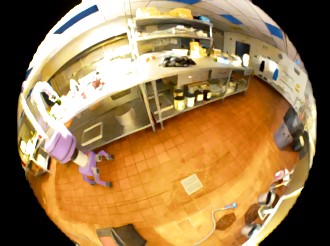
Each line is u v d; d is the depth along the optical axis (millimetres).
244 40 2619
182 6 1080
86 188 882
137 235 476
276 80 2145
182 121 1633
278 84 2115
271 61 1826
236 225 413
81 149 1103
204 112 1734
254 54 2628
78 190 818
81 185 897
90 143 1175
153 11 700
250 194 656
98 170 841
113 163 1206
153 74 872
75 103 792
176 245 395
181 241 440
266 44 1380
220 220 559
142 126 1305
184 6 1069
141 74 930
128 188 964
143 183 1012
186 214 711
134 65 1428
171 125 1596
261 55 2258
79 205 626
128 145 1406
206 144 1293
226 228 439
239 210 565
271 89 2635
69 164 1133
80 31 778
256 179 762
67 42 767
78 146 1145
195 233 504
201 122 1577
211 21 2129
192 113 1743
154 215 728
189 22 1218
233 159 1067
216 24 2396
